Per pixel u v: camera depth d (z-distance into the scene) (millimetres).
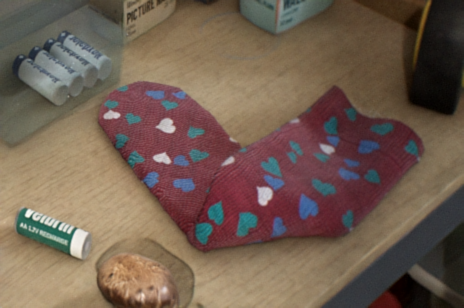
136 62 826
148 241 672
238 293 636
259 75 807
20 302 635
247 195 651
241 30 856
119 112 760
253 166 665
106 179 719
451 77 745
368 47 832
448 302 1019
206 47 839
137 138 736
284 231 654
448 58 743
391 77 801
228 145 729
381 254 672
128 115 756
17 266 658
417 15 886
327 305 643
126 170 726
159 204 699
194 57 829
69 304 633
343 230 663
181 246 668
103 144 749
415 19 889
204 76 809
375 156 706
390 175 697
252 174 660
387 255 676
